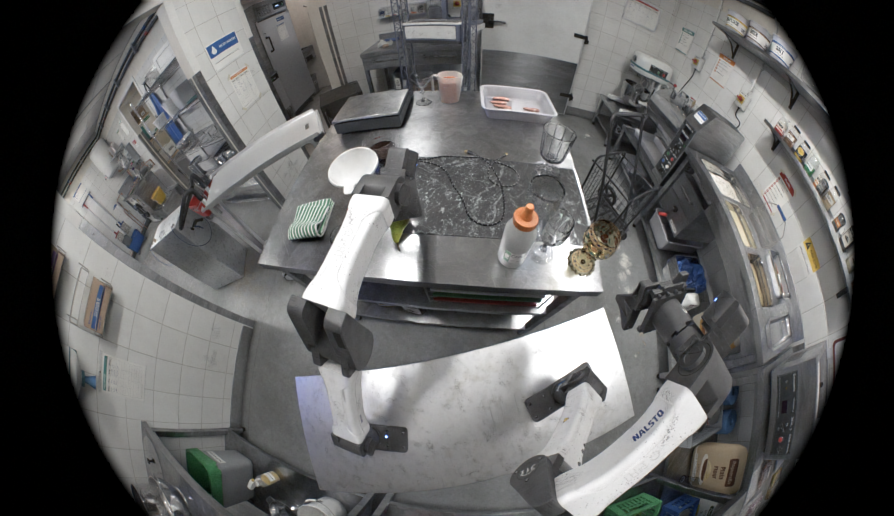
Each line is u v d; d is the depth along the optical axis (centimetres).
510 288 58.5
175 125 107.8
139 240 179.1
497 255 62.5
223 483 46.2
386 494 86.1
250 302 149.3
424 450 46.1
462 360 56.7
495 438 47.2
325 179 78.1
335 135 91.3
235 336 120.0
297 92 246.8
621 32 133.3
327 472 41.2
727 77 63.2
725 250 73.6
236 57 77.2
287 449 100.9
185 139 107.2
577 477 16.6
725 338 15.1
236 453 74.7
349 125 86.3
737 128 74.2
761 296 52.7
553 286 58.1
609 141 106.7
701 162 87.8
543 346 57.3
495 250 63.1
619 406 47.4
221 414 88.8
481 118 91.5
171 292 69.1
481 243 64.2
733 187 87.8
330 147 87.2
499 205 69.4
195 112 108.5
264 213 190.3
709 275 124.5
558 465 22.0
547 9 133.5
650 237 147.3
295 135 94.5
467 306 93.1
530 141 84.0
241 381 117.1
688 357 16.7
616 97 193.3
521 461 43.7
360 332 30.0
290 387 122.2
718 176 91.4
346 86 191.9
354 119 83.8
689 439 64.6
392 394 52.9
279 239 67.2
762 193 63.7
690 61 96.9
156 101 71.4
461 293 86.3
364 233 32.1
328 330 25.3
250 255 169.2
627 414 45.9
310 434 46.2
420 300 94.7
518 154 80.3
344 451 44.9
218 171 90.8
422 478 42.3
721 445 47.5
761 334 40.4
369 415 50.1
